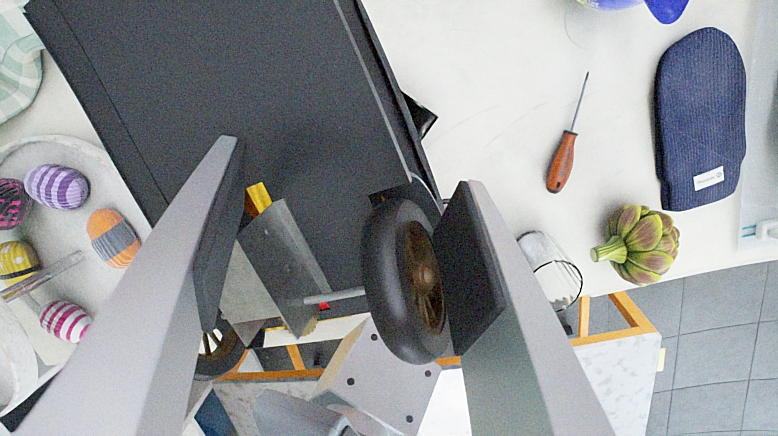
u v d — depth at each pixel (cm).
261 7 7.1
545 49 39.7
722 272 119.9
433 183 13.7
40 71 46.1
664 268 37.4
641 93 39.8
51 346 69.4
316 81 7.6
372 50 12.5
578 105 40.3
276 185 9.0
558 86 41.0
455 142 45.0
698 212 43.7
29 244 55.0
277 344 59.7
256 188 46.9
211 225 5.7
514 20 39.1
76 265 55.6
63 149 48.1
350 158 8.2
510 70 41.2
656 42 37.5
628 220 39.9
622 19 37.2
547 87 41.2
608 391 72.7
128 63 8.5
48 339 68.7
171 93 8.6
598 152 43.0
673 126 38.5
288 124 8.2
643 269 38.8
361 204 8.7
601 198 45.0
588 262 48.3
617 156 42.9
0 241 56.2
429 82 42.9
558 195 45.7
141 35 8.0
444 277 8.3
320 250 9.6
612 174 43.7
